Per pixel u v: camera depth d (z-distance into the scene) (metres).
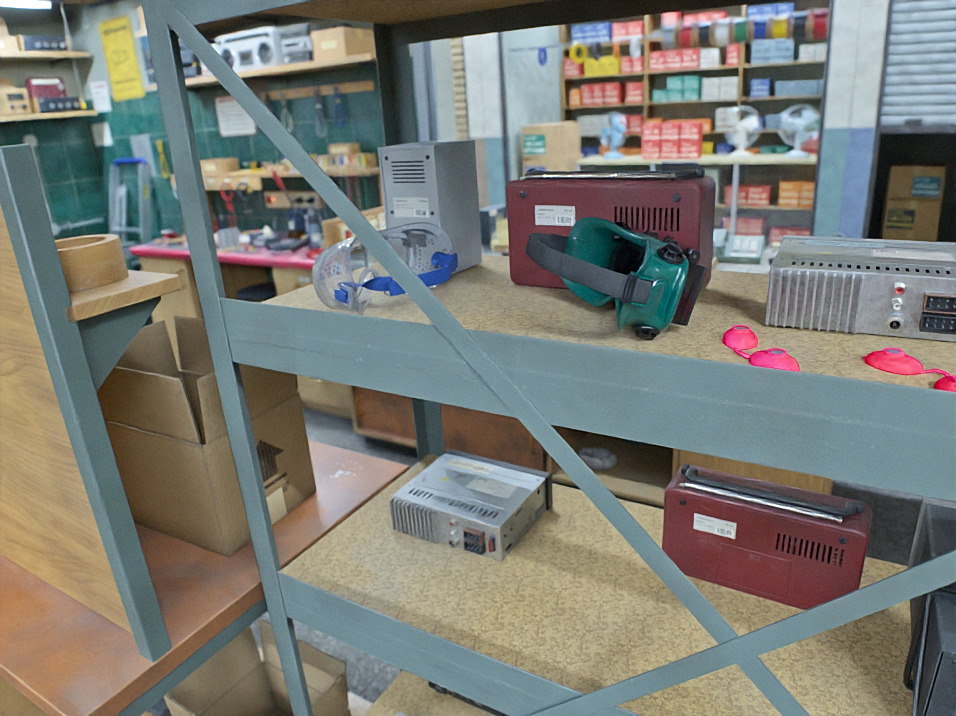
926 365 0.517
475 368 0.581
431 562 0.911
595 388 0.530
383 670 1.878
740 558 0.800
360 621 0.804
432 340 0.599
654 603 0.809
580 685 0.700
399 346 0.621
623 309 0.564
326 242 2.821
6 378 0.772
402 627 0.765
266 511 0.878
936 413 0.410
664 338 0.612
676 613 0.790
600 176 0.726
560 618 0.795
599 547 0.919
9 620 0.895
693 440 0.502
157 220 4.600
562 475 2.630
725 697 0.671
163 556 1.020
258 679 1.481
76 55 4.259
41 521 0.867
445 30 0.913
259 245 3.565
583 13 0.813
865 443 0.438
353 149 3.416
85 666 0.810
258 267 4.128
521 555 0.914
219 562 1.000
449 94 3.273
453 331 0.580
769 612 0.780
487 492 0.964
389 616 0.816
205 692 1.362
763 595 0.799
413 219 0.861
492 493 0.960
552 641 0.761
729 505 0.785
